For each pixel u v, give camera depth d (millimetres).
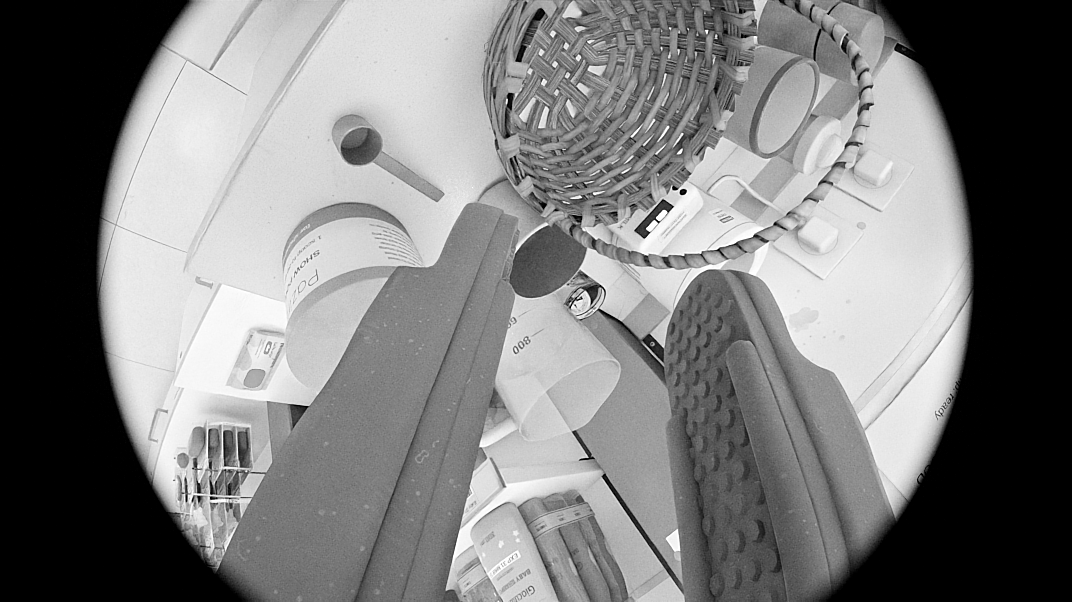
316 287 207
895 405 374
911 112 451
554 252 357
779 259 512
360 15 210
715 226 370
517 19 173
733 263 439
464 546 433
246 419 1122
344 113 239
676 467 63
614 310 579
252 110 452
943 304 373
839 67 324
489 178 326
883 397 389
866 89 146
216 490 1055
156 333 1061
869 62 321
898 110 464
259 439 1200
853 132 149
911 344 386
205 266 245
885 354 402
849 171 479
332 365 231
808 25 329
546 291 335
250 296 778
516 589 342
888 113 472
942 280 382
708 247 362
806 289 479
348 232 245
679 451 65
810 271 478
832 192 494
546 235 370
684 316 82
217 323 769
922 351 377
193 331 791
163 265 972
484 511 385
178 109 792
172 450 1026
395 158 275
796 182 529
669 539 388
